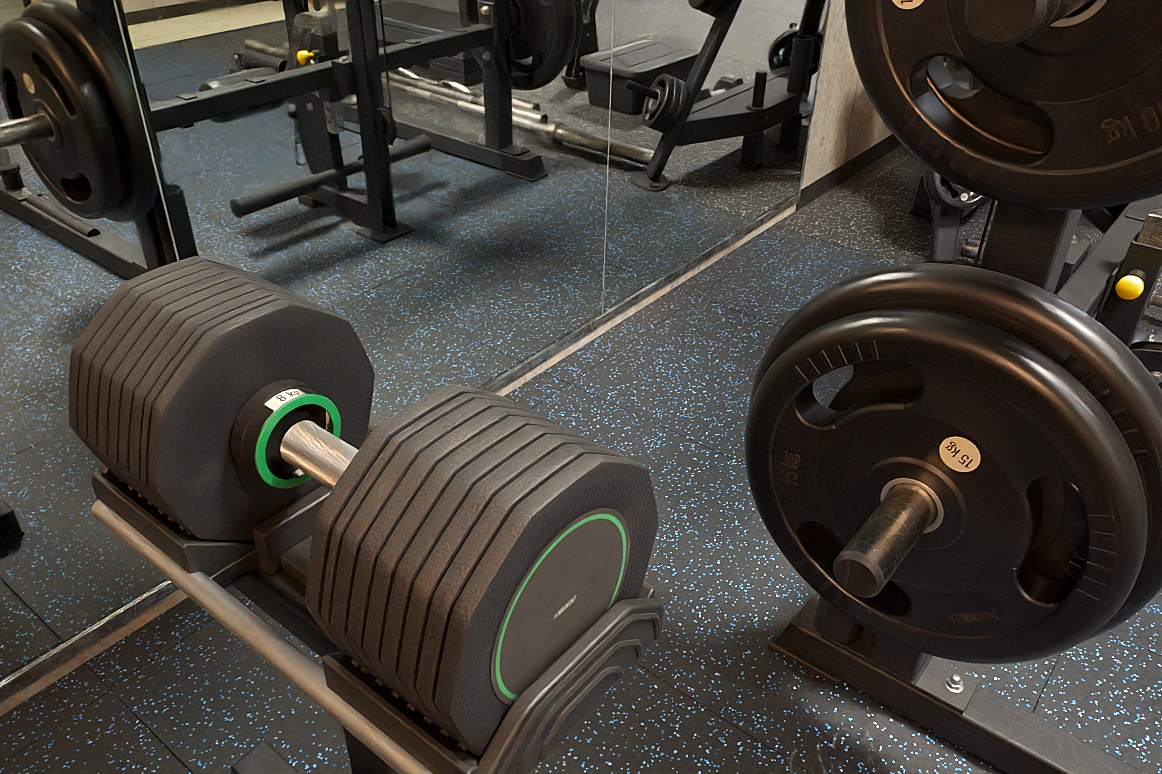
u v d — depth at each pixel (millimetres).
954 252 2381
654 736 1225
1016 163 746
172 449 622
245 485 687
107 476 725
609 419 1822
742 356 2026
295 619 694
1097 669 1329
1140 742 1229
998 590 912
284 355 671
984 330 826
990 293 848
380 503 511
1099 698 1287
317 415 700
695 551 1517
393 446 525
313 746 1205
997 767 1184
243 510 694
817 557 1055
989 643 943
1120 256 1453
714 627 1383
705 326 2133
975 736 1184
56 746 1200
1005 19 571
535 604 514
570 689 556
